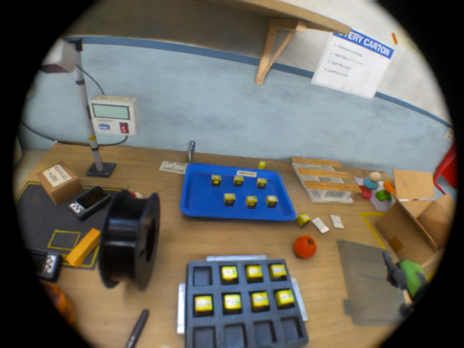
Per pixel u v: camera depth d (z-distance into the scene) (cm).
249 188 73.0
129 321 35.0
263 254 53.4
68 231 45.6
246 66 66.7
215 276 44.0
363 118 86.1
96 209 51.5
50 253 37.6
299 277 50.0
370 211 77.3
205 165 73.6
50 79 58.1
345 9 56.6
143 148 79.2
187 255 48.9
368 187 80.5
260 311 41.6
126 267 31.0
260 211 65.2
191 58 62.8
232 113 77.5
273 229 60.8
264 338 37.4
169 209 58.7
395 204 63.5
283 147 91.5
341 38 62.4
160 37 57.3
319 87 74.6
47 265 35.5
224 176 75.5
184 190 61.6
